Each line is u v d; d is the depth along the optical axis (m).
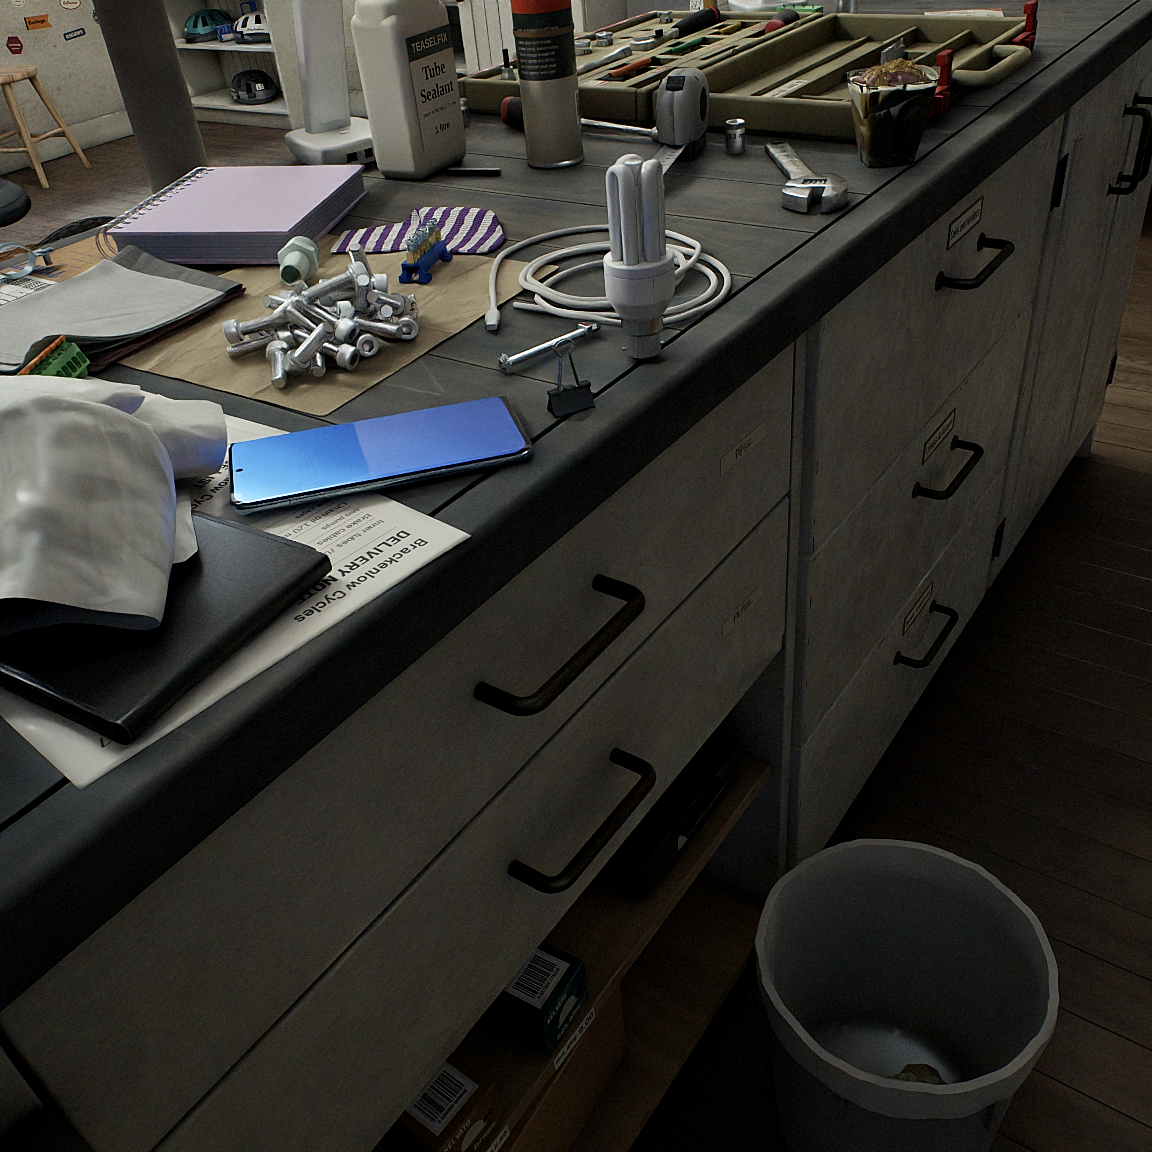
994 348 1.307
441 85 1.043
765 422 0.840
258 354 0.740
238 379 0.710
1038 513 2.038
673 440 0.673
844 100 1.081
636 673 0.780
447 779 0.619
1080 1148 1.108
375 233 0.926
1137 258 2.998
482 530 0.539
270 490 0.561
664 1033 1.145
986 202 1.113
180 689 0.443
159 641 0.460
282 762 0.466
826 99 1.121
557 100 1.018
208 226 0.891
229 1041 0.528
